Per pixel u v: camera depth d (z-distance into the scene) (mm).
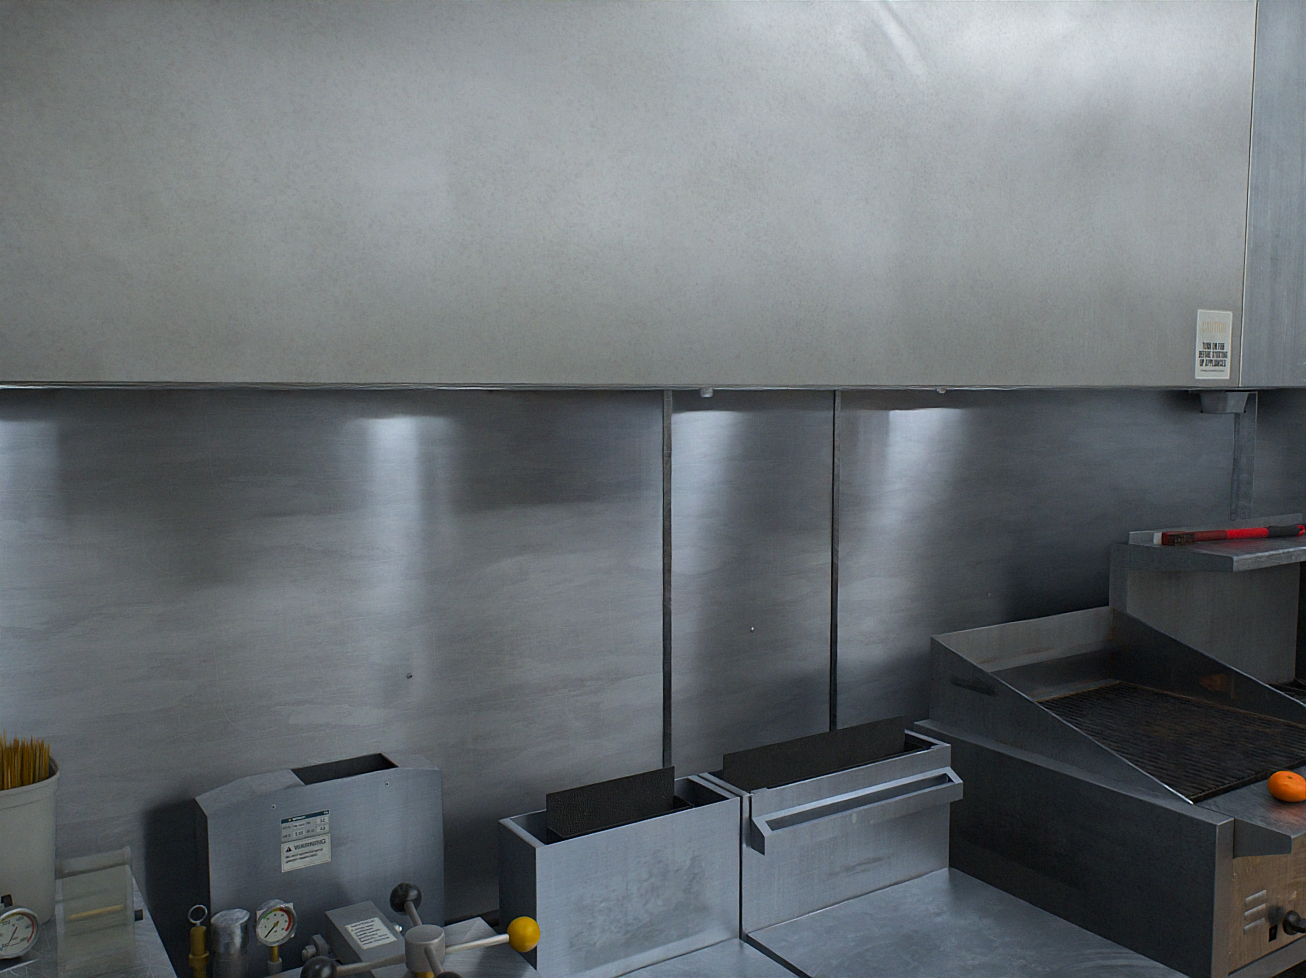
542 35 1007
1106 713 2749
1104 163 1456
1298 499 3644
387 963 1420
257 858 1705
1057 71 1393
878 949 1878
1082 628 2986
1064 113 1406
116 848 1949
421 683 2238
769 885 1952
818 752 2118
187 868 2017
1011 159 1359
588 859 1743
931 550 3017
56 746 1886
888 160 1248
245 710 2053
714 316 1133
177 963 2019
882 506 2905
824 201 1202
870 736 2191
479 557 2287
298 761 2113
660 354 1100
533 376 1026
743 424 2636
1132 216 1497
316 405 2083
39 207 802
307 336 911
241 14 867
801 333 1197
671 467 2528
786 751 2074
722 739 2669
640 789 1899
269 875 1717
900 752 2241
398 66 937
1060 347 1435
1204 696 2844
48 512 1855
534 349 1025
